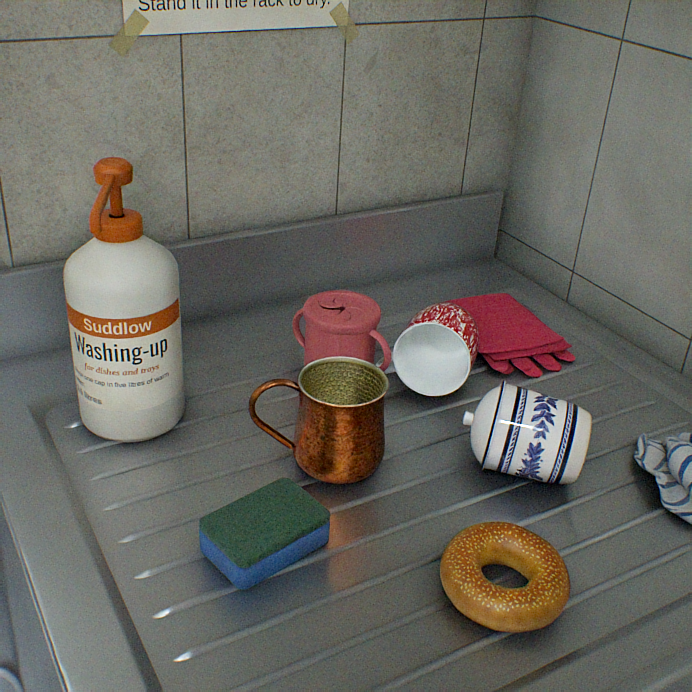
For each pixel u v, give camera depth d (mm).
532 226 1193
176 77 907
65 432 839
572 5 1045
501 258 1268
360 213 1094
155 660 613
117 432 816
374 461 781
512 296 1145
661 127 968
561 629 658
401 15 1006
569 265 1145
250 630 638
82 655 606
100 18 841
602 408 927
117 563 693
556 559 675
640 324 1058
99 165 726
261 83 958
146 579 679
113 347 767
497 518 764
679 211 971
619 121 1019
